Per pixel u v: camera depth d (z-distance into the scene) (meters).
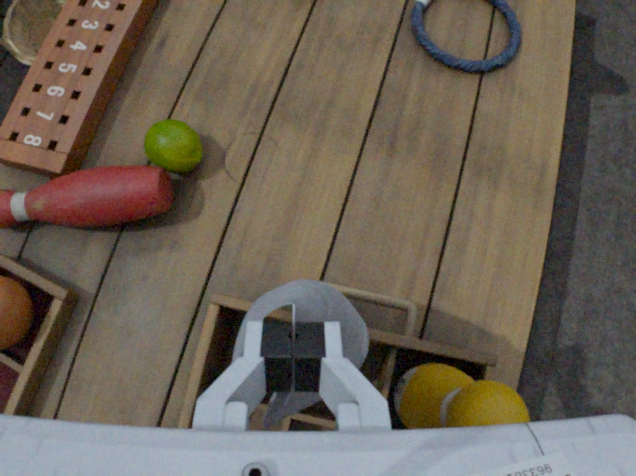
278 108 0.533
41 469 0.091
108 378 0.462
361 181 0.511
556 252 1.246
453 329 0.471
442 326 0.472
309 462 0.099
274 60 0.550
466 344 0.467
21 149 0.490
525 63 0.548
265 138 0.524
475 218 0.499
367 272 0.486
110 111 0.537
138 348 0.469
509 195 0.506
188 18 0.568
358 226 0.498
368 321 0.474
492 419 0.224
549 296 1.217
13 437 0.096
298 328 0.146
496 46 0.554
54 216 0.457
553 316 1.204
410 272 0.486
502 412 0.224
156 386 0.460
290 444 0.103
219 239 0.497
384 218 0.500
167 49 0.557
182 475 0.094
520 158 0.516
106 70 0.513
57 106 0.502
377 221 0.500
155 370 0.464
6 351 0.458
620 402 1.142
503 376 0.459
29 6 1.485
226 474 0.095
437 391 0.305
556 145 0.520
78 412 0.453
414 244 0.493
